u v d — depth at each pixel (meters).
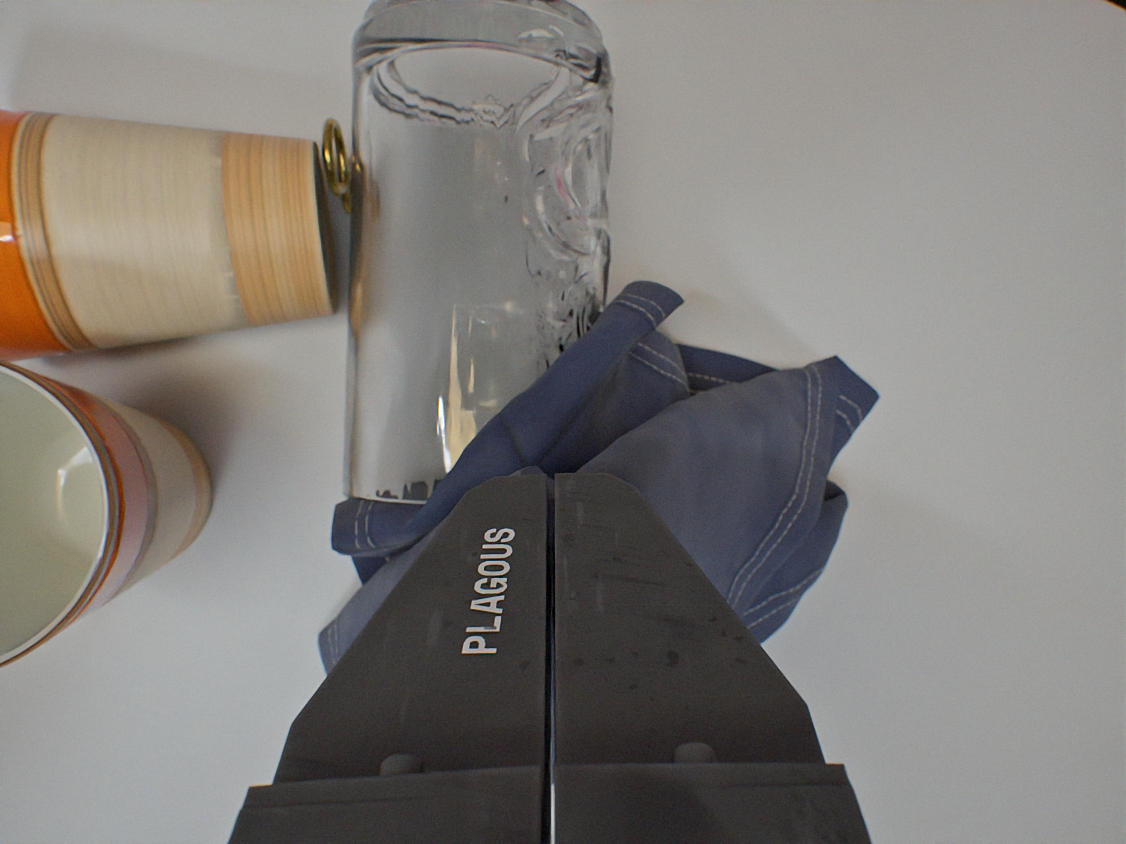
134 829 0.330
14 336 0.279
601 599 0.145
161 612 0.332
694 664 0.133
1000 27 0.356
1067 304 0.355
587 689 0.129
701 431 0.255
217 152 0.281
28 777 0.328
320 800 0.108
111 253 0.270
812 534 0.324
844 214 0.351
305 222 0.282
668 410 0.255
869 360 0.350
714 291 0.347
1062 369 0.355
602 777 0.109
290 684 0.334
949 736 0.349
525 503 0.167
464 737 0.123
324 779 0.118
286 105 0.338
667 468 0.230
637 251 0.345
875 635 0.348
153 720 0.331
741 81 0.349
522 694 0.128
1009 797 0.350
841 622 0.347
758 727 0.123
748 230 0.348
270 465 0.335
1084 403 0.355
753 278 0.348
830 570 0.347
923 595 0.349
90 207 0.267
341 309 0.338
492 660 0.134
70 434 0.321
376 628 0.141
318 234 0.284
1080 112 0.357
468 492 0.171
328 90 0.339
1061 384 0.355
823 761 0.119
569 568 0.151
